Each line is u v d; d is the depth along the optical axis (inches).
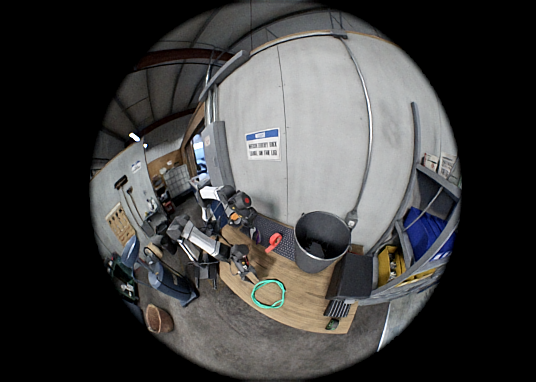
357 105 8.40
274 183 26.92
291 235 26.96
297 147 19.23
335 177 17.35
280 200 28.40
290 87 13.04
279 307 9.57
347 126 11.79
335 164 16.33
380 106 5.01
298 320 6.16
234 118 24.33
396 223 8.44
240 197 15.23
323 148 16.38
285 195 26.59
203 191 17.62
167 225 44.74
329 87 9.38
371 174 12.36
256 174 29.30
